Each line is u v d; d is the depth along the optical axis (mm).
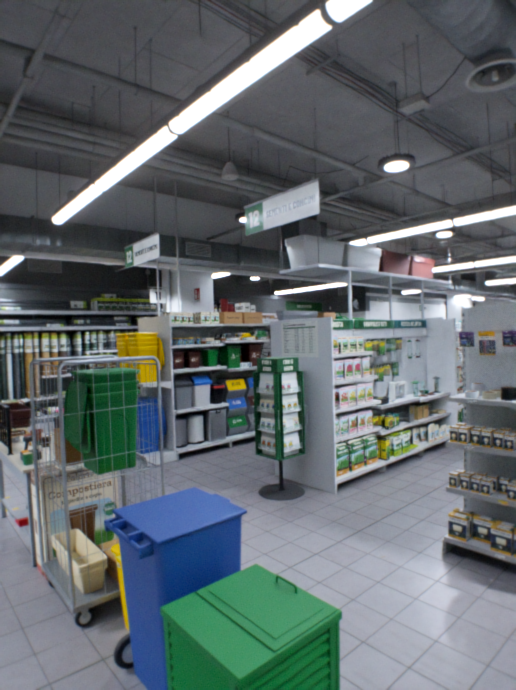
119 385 2812
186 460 6422
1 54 3609
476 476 3277
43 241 5739
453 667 2178
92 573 2684
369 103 4734
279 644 1519
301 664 1575
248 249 8087
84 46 3598
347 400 5119
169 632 1749
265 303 15019
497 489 3259
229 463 6203
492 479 3195
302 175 6932
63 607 2832
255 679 1432
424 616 2627
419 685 2075
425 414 6465
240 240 8709
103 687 2129
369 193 7906
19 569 3330
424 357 7084
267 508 4509
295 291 14516
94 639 2508
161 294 9799
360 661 2274
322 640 1648
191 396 6799
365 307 15740
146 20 3332
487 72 2914
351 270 5831
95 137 4194
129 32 3461
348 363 5209
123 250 6488
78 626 2631
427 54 3851
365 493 4826
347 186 7500
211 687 1526
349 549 3557
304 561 3393
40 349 9944
